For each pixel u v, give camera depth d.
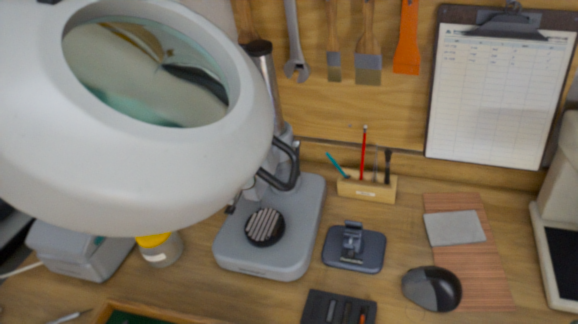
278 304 0.684
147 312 0.656
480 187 0.881
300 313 0.670
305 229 0.751
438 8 0.635
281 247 0.721
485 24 0.613
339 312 0.653
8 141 0.211
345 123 0.846
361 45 0.678
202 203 0.270
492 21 0.608
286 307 0.679
